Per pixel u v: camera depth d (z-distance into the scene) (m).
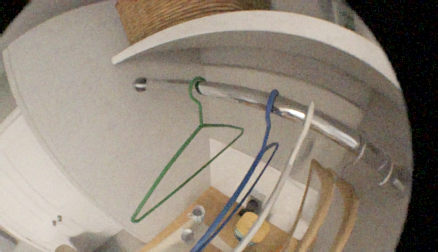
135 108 0.382
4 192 0.430
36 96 0.156
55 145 0.246
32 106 0.158
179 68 0.415
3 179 0.417
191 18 0.120
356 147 0.071
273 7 0.154
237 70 0.402
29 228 0.696
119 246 1.657
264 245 0.651
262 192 0.666
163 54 0.347
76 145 0.294
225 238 0.739
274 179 0.559
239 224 0.639
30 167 0.666
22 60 0.077
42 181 0.797
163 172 0.252
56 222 0.997
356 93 0.128
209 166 0.893
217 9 0.093
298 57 0.215
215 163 0.837
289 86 0.306
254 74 0.369
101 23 0.172
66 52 0.160
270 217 0.720
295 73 0.254
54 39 0.114
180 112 0.520
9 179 0.480
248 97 0.157
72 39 0.150
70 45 0.156
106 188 0.423
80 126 0.283
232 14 0.064
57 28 0.100
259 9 0.113
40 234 0.823
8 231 0.424
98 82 0.265
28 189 0.676
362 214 0.089
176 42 0.149
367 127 0.122
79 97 0.248
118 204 0.489
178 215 0.894
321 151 0.326
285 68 0.267
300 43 0.068
